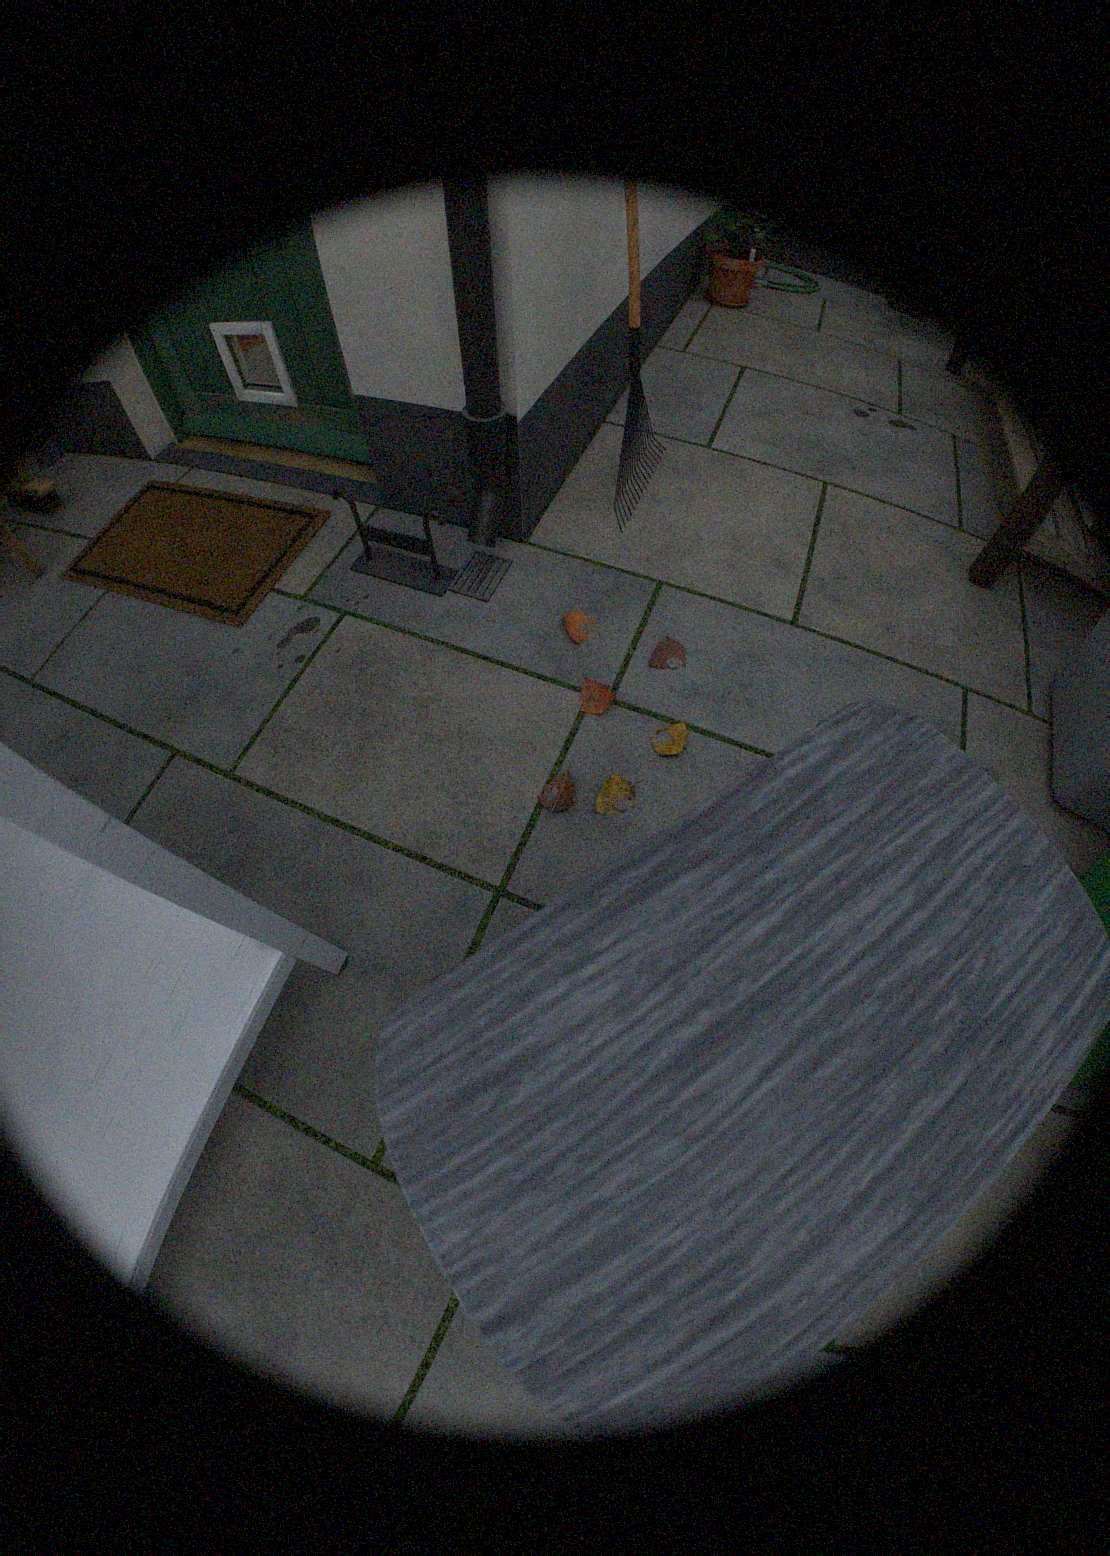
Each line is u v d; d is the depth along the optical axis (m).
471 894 0.967
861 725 0.486
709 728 1.102
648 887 0.427
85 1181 0.575
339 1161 0.793
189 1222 0.748
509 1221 0.335
